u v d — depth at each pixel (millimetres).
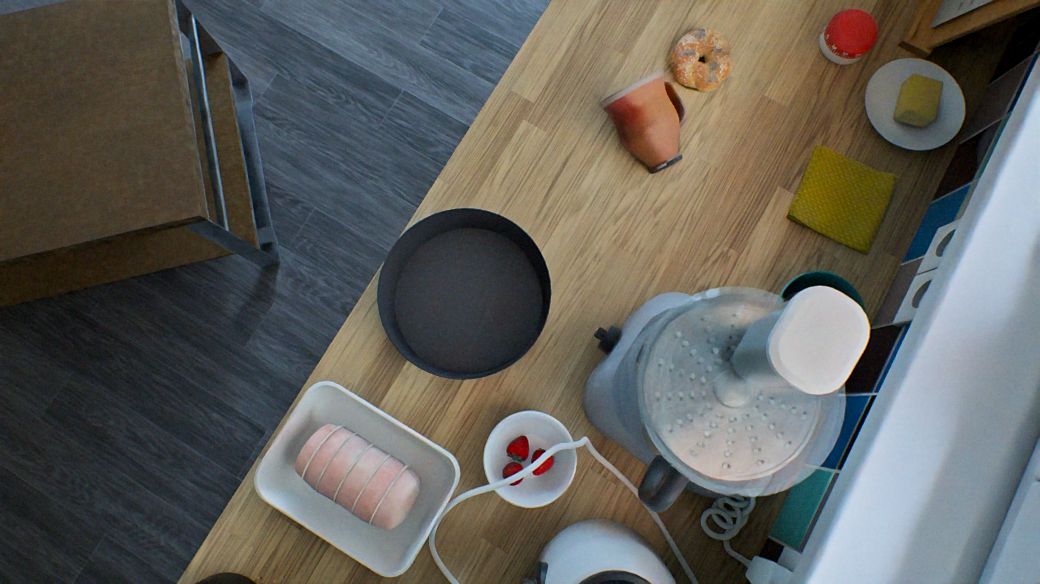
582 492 757
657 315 681
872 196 819
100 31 1379
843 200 819
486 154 838
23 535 1603
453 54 1853
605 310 798
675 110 781
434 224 783
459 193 828
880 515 513
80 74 1360
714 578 739
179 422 1656
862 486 517
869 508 514
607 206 824
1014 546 460
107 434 1650
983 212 562
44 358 1688
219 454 1640
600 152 838
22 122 1339
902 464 521
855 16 826
